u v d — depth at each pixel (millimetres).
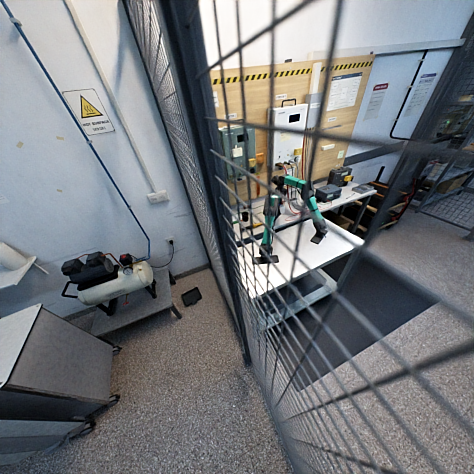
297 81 1312
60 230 1341
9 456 876
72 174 1172
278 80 1259
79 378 1089
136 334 1677
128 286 1403
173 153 1287
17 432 800
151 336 1647
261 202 1844
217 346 1517
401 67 1662
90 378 1168
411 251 2085
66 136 1056
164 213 1590
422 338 1396
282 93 1320
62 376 992
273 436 1085
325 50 1277
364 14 1290
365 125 1903
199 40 247
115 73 985
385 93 1763
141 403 1278
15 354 817
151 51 653
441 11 1499
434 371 1235
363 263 2023
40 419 832
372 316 1563
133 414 1236
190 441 1107
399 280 1806
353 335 1463
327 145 1754
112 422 1216
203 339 1574
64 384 984
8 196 1112
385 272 1898
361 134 1955
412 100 1952
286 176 1351
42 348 949
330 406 1159
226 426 1141
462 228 2151
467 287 1674
